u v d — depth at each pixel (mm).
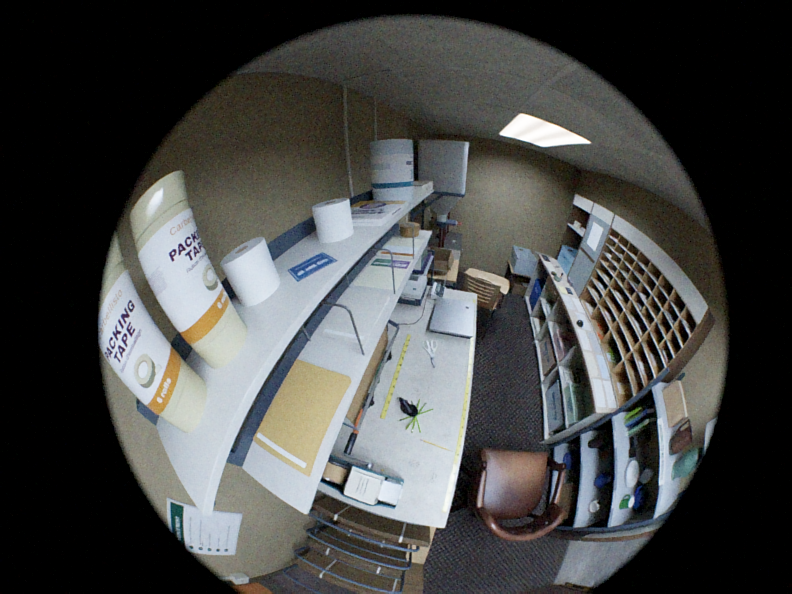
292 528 576
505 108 577
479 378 2112
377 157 607
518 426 1703
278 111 224
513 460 986
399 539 649
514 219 2601
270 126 246
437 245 2661
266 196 396
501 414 1811
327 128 466
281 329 258
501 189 2316
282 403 467
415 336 1350
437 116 1034
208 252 278
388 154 593
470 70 235
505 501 813
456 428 931
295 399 480
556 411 1499
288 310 287
